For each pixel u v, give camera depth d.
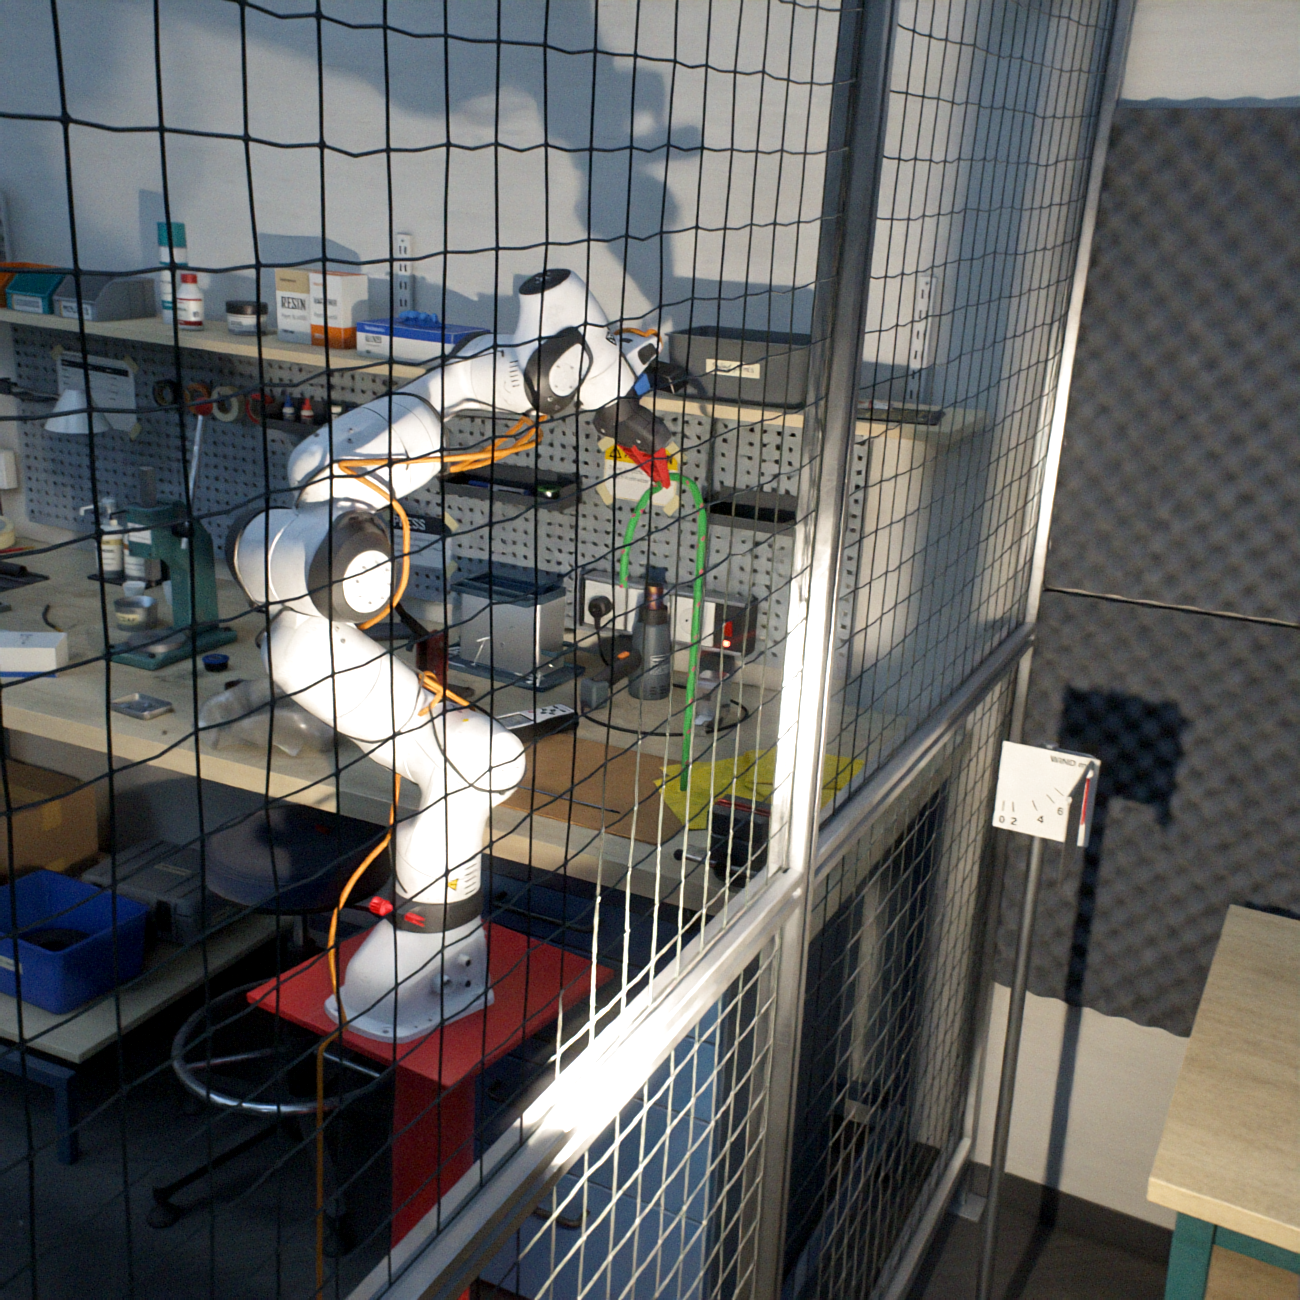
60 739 2.552
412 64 2.845
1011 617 2.598
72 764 3.737
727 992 2.148
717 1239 2.288
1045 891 2.669
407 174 2.908
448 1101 2.043
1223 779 2.478
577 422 1.032
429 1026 1.925
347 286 2.843
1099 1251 2.795
